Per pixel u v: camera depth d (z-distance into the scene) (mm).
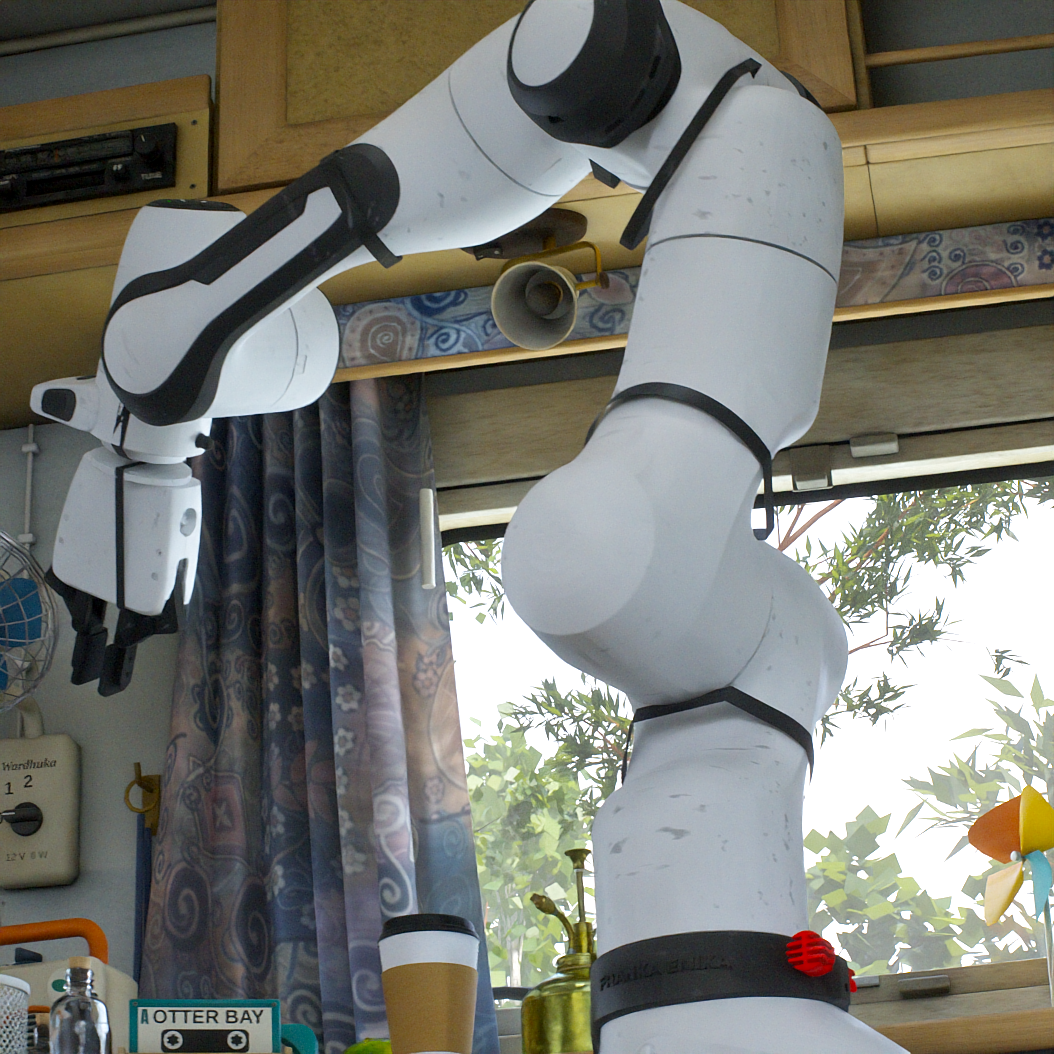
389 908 2023
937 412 2198
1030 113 1980
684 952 1285
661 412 1380
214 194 2120
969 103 1992
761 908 1304
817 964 1269
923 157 2025
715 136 1444
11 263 2120
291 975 2075
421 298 2195
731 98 1454
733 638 1366
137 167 2118
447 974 1654
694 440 1366
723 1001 1273
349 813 2087
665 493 1331
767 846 1320
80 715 2278
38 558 2346
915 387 2211
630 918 1312
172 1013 1704
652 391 1386
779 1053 1244
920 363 2219
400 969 1658
